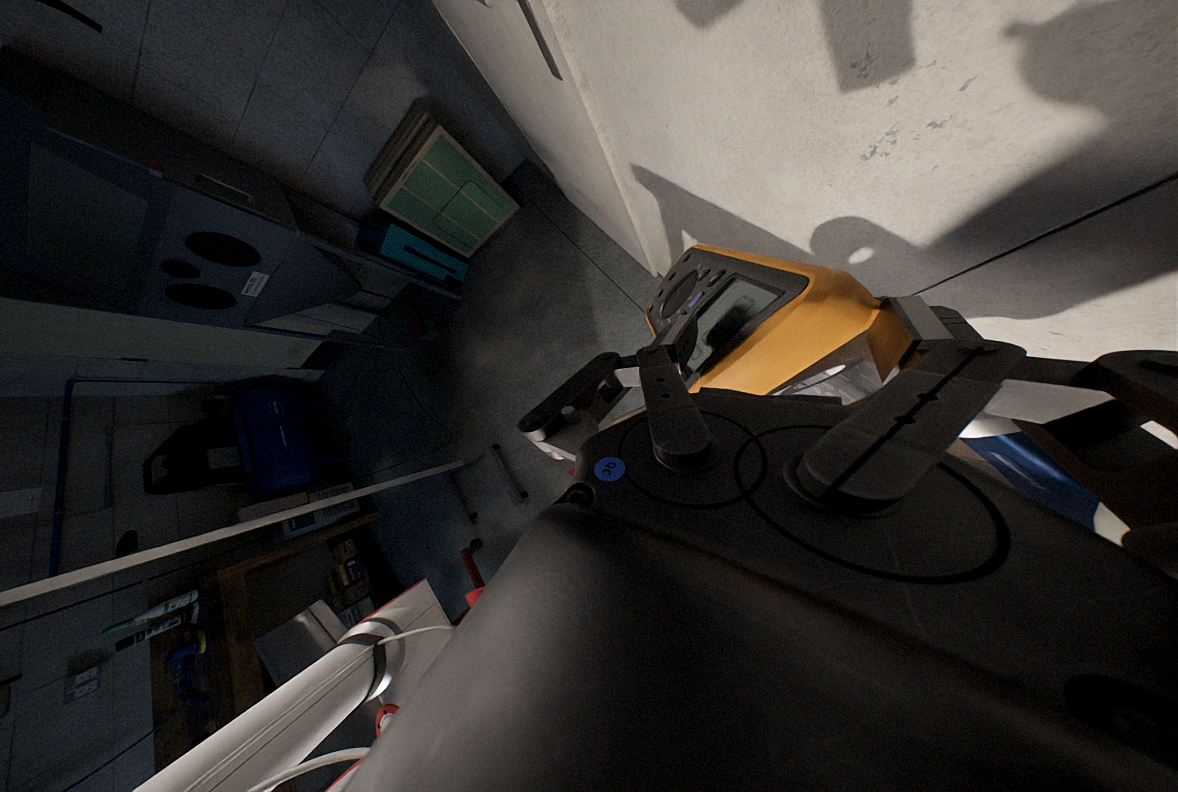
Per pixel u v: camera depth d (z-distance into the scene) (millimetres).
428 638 427
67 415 1830
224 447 2027
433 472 1490
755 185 365
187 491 1811
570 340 1513
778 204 359
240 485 2208
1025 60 144
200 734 1345
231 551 1948
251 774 236
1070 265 190
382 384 2337
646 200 704
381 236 1440
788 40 217
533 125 929
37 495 1593
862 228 291
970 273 243
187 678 1442
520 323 1681
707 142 373
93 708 1329
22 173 828
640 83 387
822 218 322
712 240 587
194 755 233
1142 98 128
